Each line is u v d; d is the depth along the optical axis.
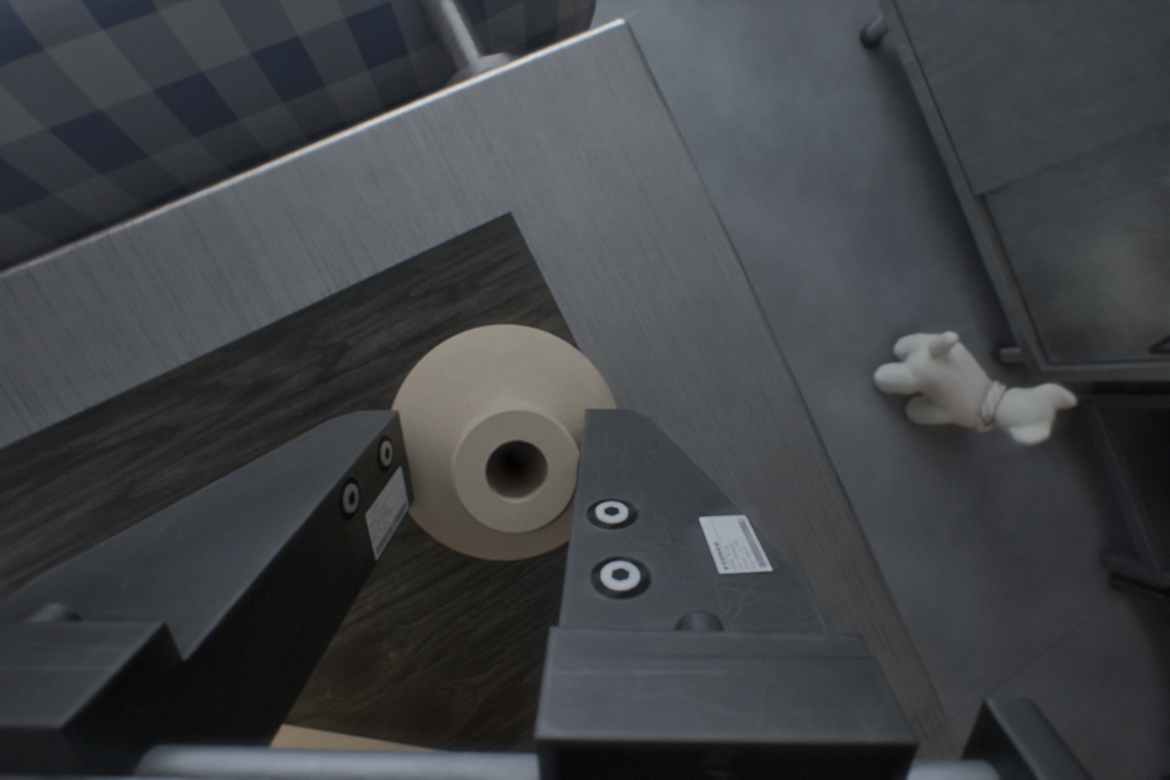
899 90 1.228
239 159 0.210
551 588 0.179
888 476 1.242
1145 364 0.979
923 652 1.271
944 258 1.260
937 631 1.277
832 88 1.196
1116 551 1.376
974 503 1.290
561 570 0.179
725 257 0.189
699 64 1.136
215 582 0.077
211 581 0.077
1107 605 1.374
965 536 1.287
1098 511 1.362
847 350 1.215
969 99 1.032
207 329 0.159
